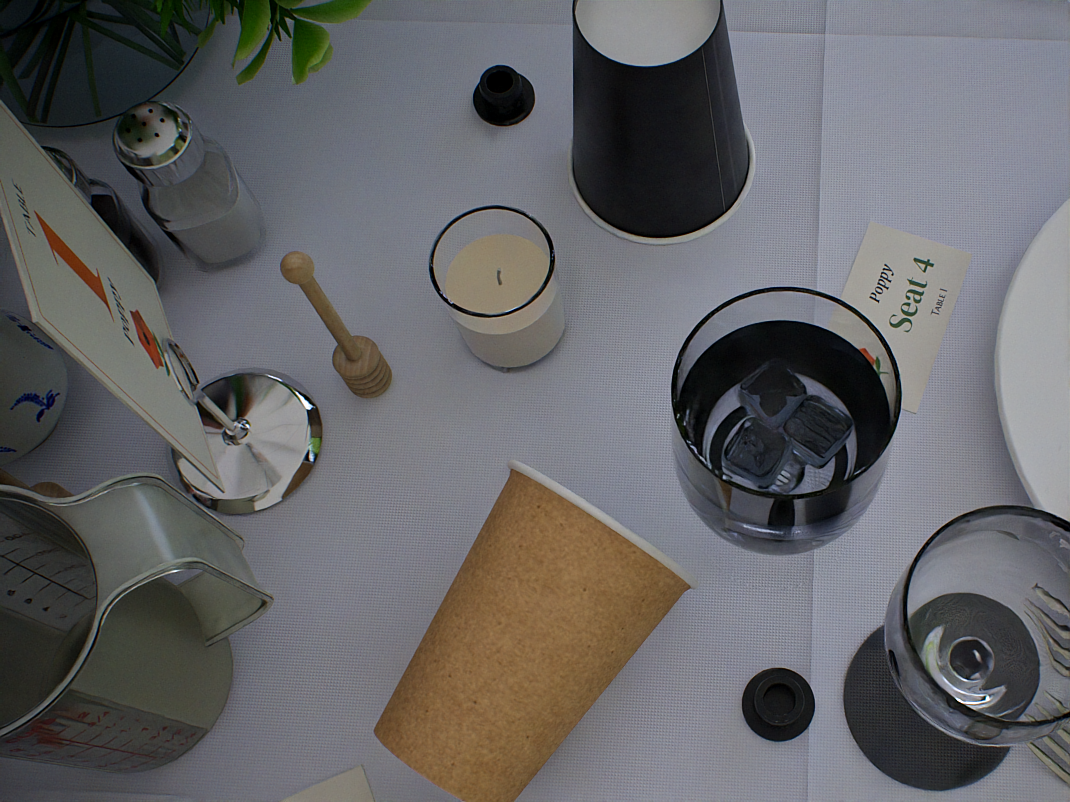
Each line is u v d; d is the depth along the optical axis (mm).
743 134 594
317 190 619
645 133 538
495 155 624
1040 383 560
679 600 550
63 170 523
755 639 544
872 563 554
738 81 636
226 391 576
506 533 483
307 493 568
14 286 604
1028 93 631
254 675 542
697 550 557
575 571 473
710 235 608
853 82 634
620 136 544
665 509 563
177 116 530
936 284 597
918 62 638
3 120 408
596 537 473
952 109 629
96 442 577
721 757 528
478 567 486
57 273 396
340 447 575
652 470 569
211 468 492
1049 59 637
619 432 575
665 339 590
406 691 483
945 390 580
